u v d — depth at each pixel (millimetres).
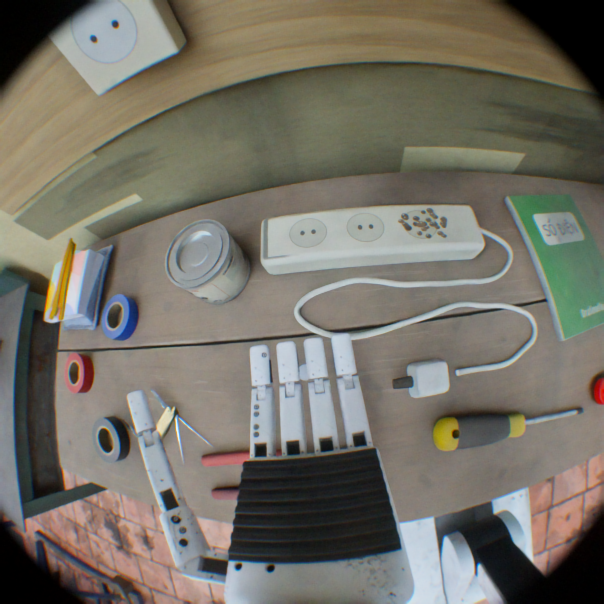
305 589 56
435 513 179
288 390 166
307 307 262
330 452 122
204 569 68
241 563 70
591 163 216
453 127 232
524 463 171
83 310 270
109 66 103
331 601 51
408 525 519
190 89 168
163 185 309
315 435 139
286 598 53
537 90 146
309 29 125
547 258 213
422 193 276
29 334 426
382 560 63
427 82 178
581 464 644
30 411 411
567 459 155
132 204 331
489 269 237
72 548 934
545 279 209
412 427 211
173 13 96
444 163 297
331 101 214
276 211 302
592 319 180
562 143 203
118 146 222
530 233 225
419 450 203
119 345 294
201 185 325
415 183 281
